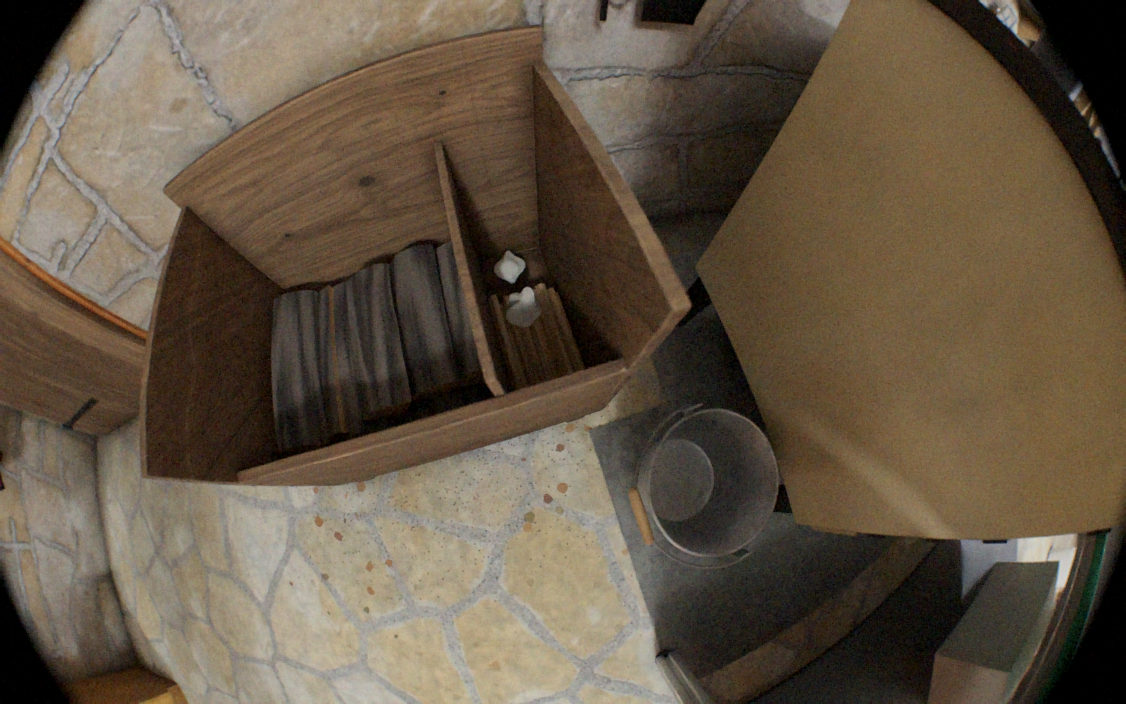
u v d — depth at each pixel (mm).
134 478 598
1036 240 73
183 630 464
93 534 429
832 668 347
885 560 600
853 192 256
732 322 571
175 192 267
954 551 388
